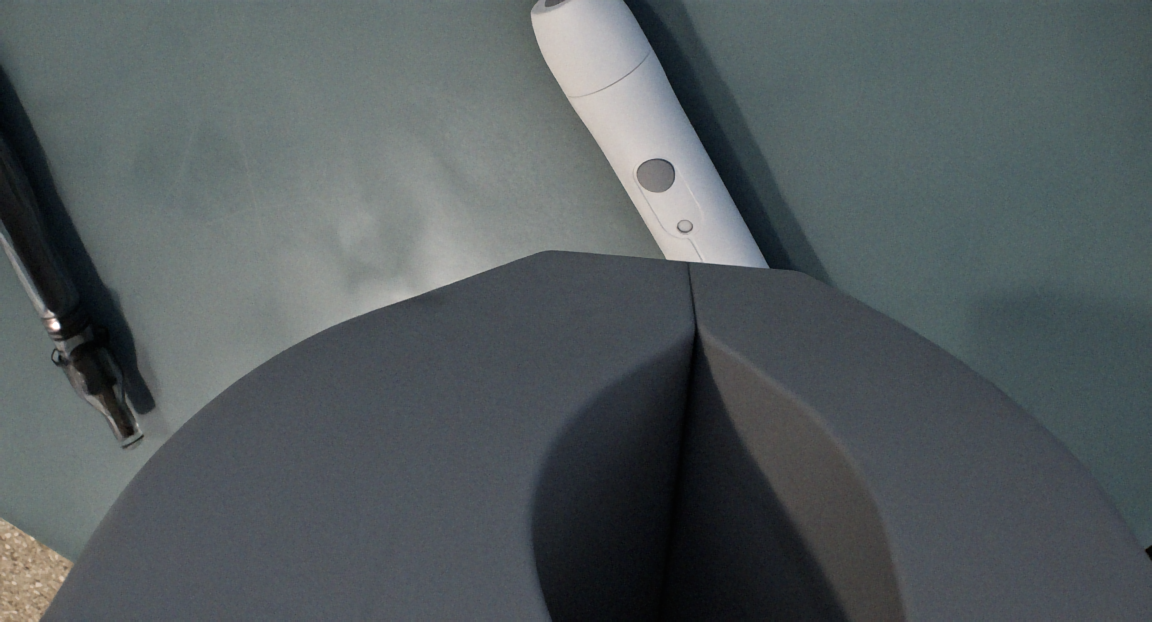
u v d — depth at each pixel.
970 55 0.218
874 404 0.085
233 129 0.244
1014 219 0.236
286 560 0.064
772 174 0.237
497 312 0.100
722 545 0.099
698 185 0.223
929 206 0.237
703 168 0.223
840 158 0.233
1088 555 0.068
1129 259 0.239
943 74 0.221
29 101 0.244
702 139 0.234
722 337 0.098
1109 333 0.249
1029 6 0.212
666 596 0.112
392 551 0.065
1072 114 0.223
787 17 0.218
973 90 0.222
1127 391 0.257
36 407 0.294
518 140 0.238
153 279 0.267
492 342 0.092
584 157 0.239
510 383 0.084
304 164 0.247
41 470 0.306
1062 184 0.231
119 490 0.307
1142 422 0.261
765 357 0.093
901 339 0.101
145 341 0.278
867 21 0.217
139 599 0.060
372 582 0.063
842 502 0.078
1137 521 0.278
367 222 0.253
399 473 0.072
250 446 0.074
